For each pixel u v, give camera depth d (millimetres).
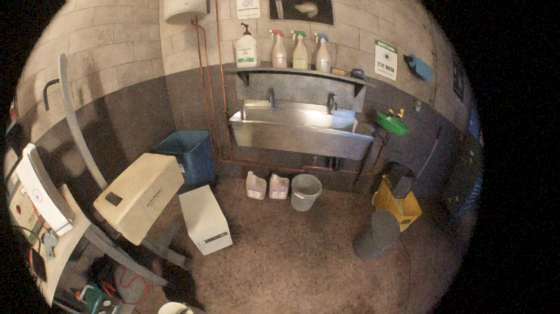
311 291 716
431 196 948
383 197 975
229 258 999
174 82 1238
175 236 1149
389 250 755
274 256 991
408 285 364
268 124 854
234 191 1587
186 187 1362
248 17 758
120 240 884
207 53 1012
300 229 1160
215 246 995
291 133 856
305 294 707
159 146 1246
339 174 1345
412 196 767
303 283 780
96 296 281
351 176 1314
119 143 897
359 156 799
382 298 437
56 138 355
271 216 1303
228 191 1591
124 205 442
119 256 402
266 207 1391
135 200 477
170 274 856
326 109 1030
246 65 888
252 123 878
